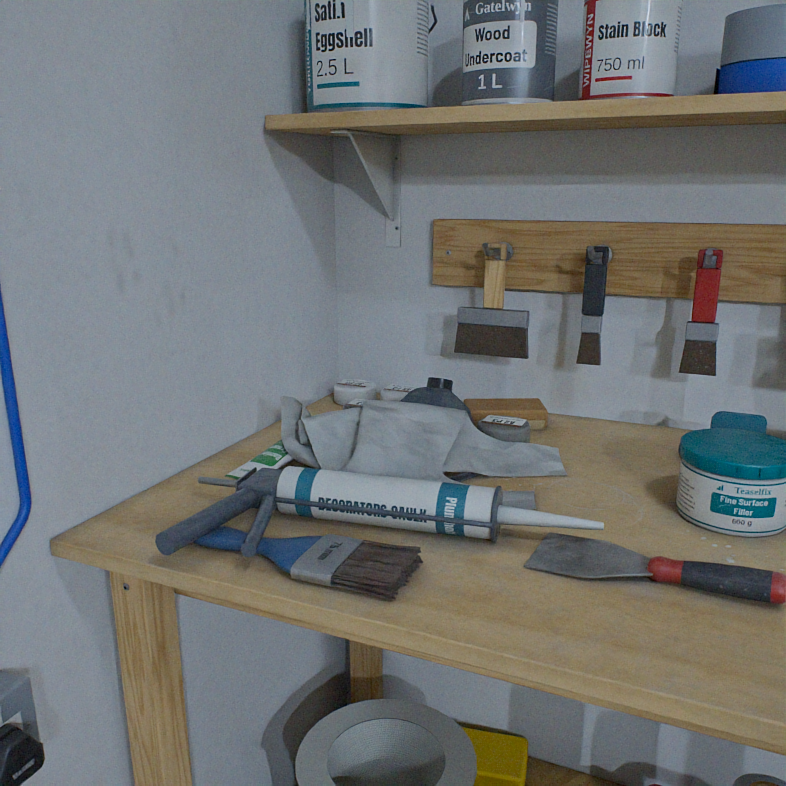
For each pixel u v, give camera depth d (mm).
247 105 943
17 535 684
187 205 862
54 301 707
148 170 800
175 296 860
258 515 701
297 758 1019
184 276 871
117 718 849
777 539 718
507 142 1041
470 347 1064
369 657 1308
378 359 1210
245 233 969
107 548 708
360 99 924
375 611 602
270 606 630
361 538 725
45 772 761
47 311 701
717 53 912
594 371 1071
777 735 479
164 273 840
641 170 980
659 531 736
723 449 738
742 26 776
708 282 923
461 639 565
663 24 805
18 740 640
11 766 634
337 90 928
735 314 977
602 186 1004
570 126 931
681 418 1038
